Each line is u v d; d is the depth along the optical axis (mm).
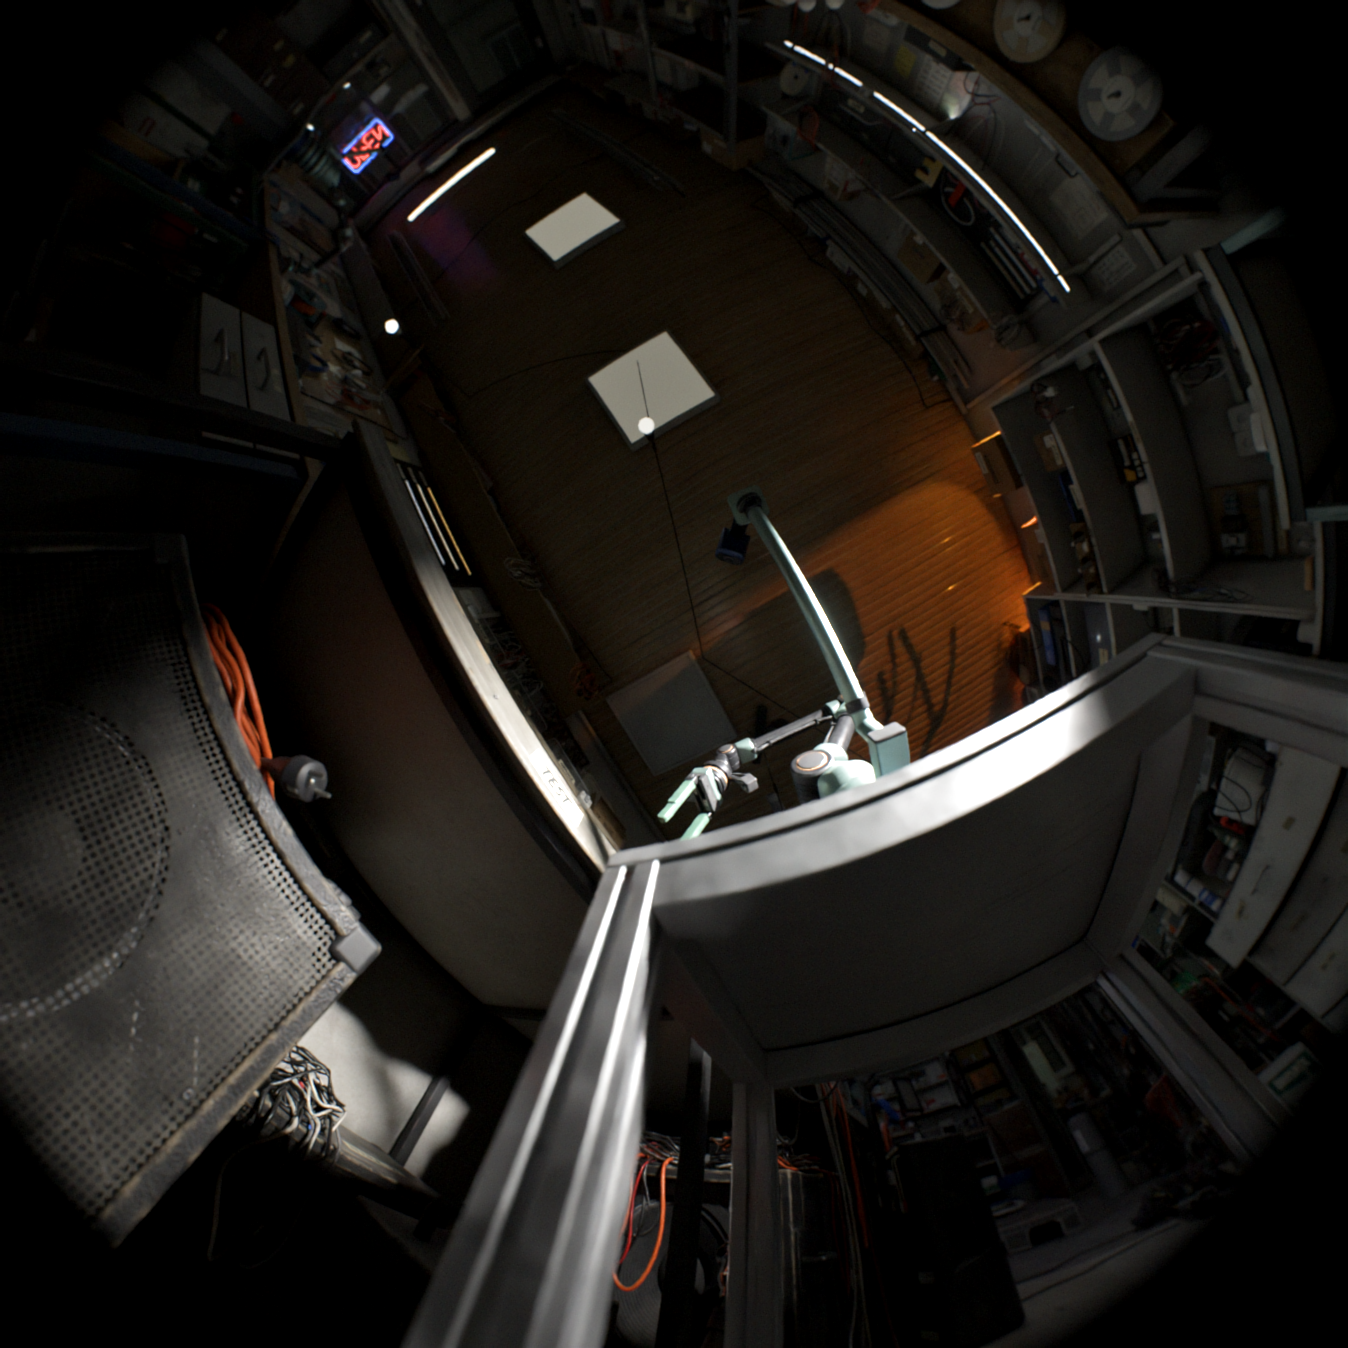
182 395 109
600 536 1834
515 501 1869
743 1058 195
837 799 176
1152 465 362
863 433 1440
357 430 312
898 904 175
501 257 1434
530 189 1221
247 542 388
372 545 340
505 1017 585
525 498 1854
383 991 475
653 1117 711
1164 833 87
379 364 1495
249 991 89
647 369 1508
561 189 1211
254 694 190
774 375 1450
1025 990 154
